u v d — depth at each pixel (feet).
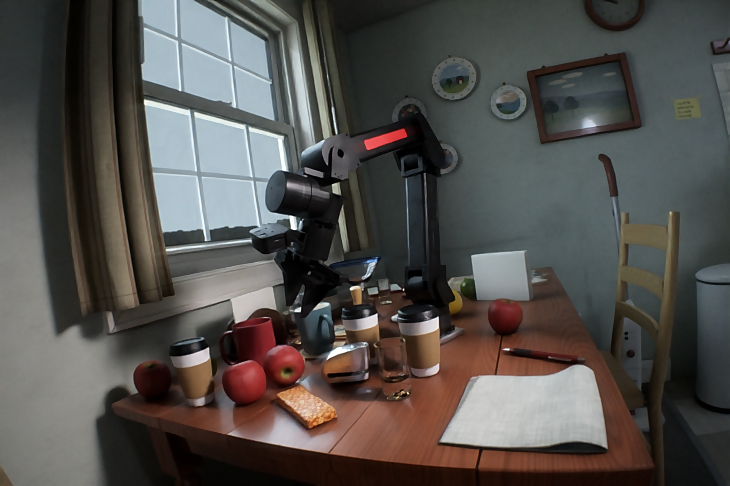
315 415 1.428
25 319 1.681
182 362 1.698
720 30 4.064
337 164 1.745
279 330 2.951
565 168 5.414
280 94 5.035
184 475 1.883
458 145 6.093
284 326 3.143
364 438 1.276
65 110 1.875
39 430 1.615
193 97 3.387
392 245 6.777
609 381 1.300
